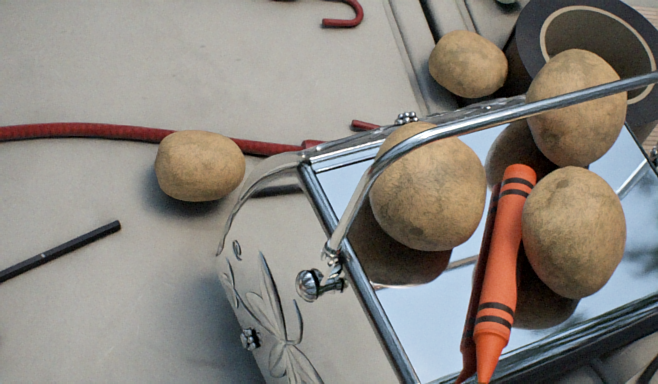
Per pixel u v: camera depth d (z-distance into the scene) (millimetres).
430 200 411
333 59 712
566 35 746
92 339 570
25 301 571
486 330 415
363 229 441
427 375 413
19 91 640
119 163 631
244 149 650
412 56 732
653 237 476
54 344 563
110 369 564
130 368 567
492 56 690
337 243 421
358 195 393
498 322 417
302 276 450
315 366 486
